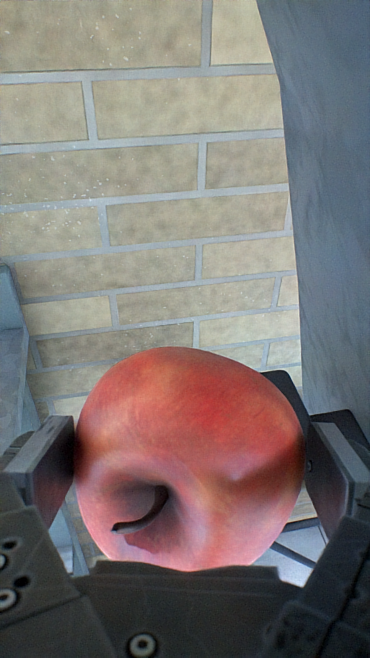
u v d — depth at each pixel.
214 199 0.572
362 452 0.128
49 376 0.716
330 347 0.302
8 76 0.444
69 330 0.664
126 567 0.078
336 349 0.286
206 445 0.117
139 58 0.456
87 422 0.131
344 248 0.210
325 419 0.281
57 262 0.587
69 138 0.492
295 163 0.252
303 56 0.169
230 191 0.569
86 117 0.482
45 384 0.726
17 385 0.544
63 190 0.528
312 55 0.157
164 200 0.560
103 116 0.484
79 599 0.059
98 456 0.125
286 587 0.073
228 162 0.544
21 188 0.517
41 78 0.451
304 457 0.137
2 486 0.098
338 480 0.112
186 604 0.069
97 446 0.125
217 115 0.506
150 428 0.120
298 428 0.137
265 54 0.475
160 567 0.078
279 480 0.122
